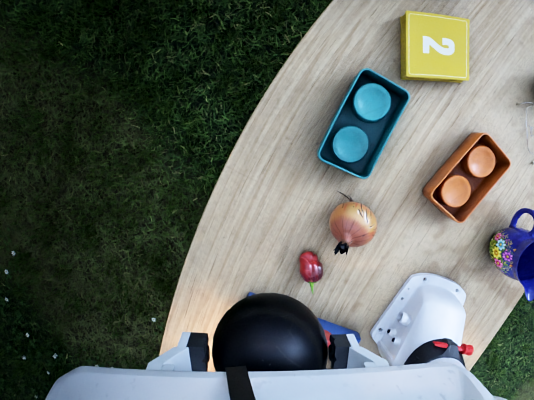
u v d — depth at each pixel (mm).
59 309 670
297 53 371
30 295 586
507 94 537
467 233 625
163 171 736
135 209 738
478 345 767
